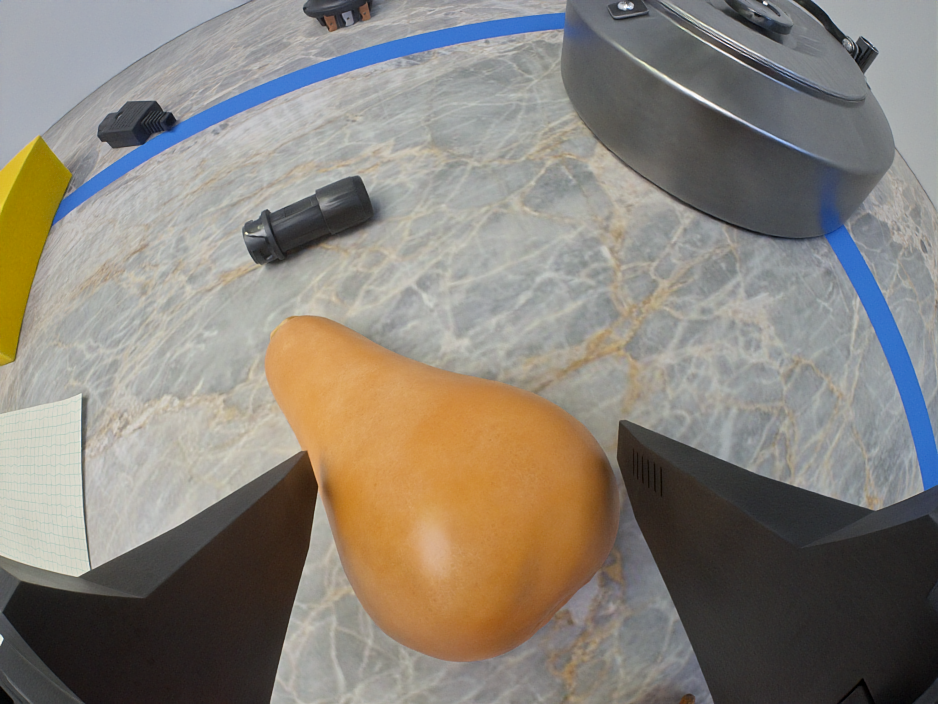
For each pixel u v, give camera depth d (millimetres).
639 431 87
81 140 239
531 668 118
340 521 87
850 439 135
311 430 106
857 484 128
